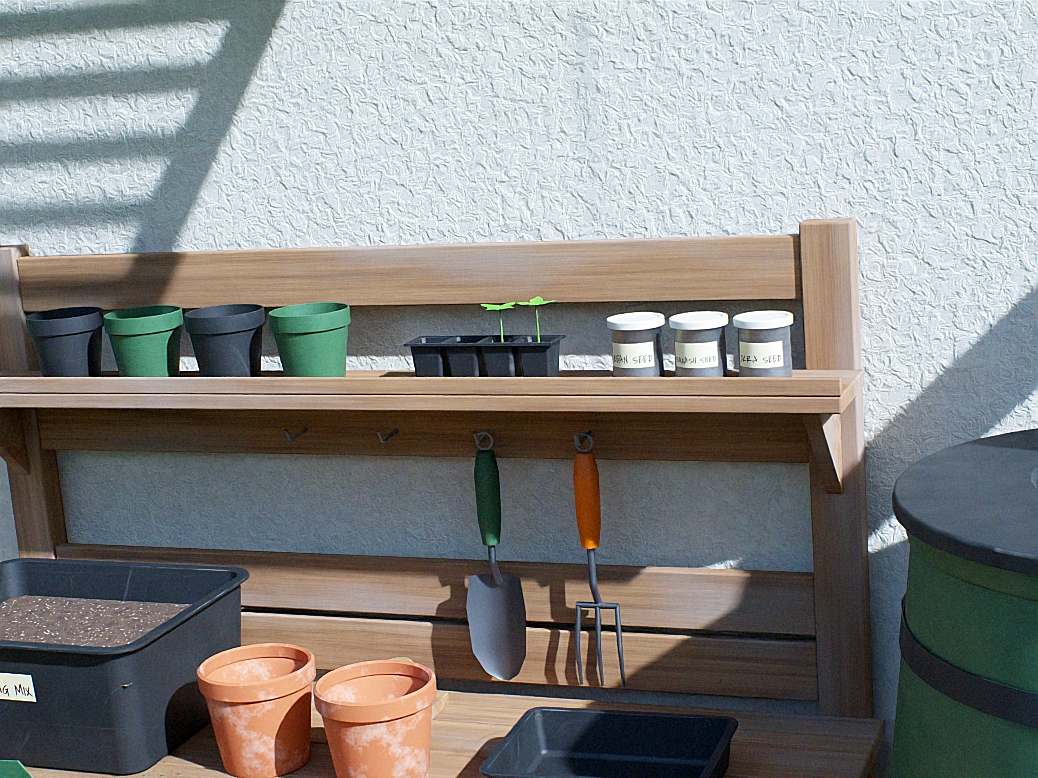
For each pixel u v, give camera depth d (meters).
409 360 2.327
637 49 2.131
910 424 2.116
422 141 2.253
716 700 2.282
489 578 2.287
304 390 2.168
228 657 2.196
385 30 2.237
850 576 2.132
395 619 2.381
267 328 2.389
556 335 2.144
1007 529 1.596
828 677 2.170
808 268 2.068
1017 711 1.572
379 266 2.263
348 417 2.326
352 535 2.414
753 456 2.147
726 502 2.218
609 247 2.151
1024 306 2.040
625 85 2.146
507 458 2.309
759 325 1.998
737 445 2.151
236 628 2.352
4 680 2.178
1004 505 1.663
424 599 2.347
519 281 2.201
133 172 2.408
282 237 2.351
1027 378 2.057
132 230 2.429
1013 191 2.016
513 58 2.187
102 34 2.378
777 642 2.190
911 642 1.719
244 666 2.204
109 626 2.340
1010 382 2.065
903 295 2.086
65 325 2.311
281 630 2.435
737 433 2.147
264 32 2.295
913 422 2.115
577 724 2.109
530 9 2.166
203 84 2.342
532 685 2.370
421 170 2.262
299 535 2.444
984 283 2.050
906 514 1.682
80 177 2.439
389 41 2.238
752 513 2.210
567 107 2.177
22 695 2.175
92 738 2.156
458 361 2.152
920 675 1.694
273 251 2.311
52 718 2.169
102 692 2.130
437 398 2.108
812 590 2.158
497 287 2.213
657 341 2.069
